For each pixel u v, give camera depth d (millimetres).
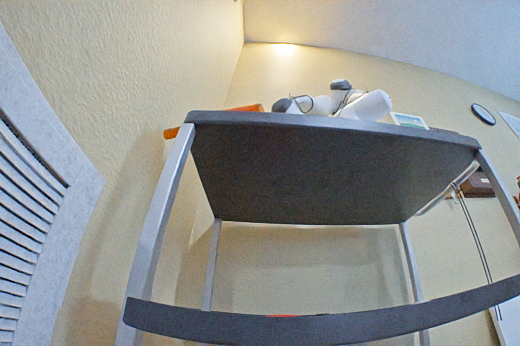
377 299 614
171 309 198
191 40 602
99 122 271
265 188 556
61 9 154
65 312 184
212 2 746
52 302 161
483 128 1292
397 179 502
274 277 670
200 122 388
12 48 111
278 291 642
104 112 279
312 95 1326
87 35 209
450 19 1421
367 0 1486
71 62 195
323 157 450
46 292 156
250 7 1647
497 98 1779
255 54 1712
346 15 1633
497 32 1337
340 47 1903
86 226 249
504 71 1652
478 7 1223
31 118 147
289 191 564
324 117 402
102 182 284
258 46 1839
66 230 202
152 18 360
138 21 317
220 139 421
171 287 553
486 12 1228
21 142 151
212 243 664
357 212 653
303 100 902
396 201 593
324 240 753
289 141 418
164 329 184
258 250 727
